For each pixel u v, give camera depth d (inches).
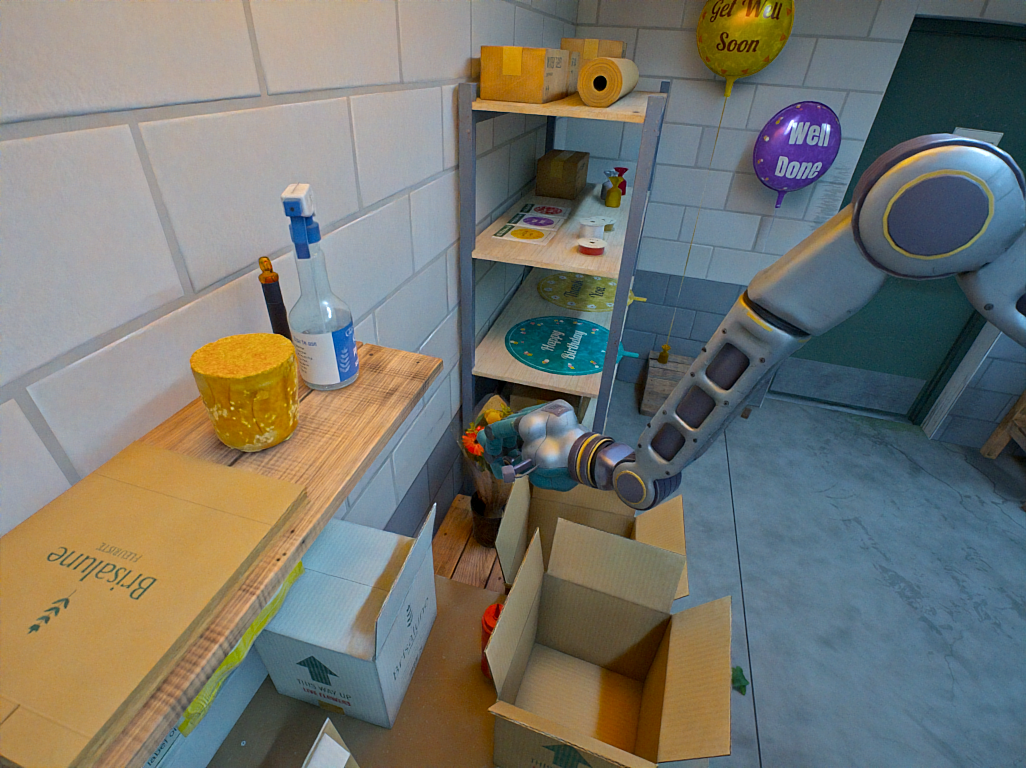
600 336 72.85
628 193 82.37
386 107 36.51
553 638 36.71
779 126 83.86
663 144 100.80
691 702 24.88
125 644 13.87
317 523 18.82
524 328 73.92
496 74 47.84
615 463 28.14
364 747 31.72
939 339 112.74
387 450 48.35
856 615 78.92
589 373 64.43
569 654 37.09
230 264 25.28
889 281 109.34
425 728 32.80
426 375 27.17
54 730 11.99
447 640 37.87
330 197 32.22
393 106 37.42
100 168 18.40
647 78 95.47
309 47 27.64
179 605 14.91
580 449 29.59
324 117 30.07
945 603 81.27
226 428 20.31
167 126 20.56
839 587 83.13
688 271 113.08
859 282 17.44
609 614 32.80
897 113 93.53
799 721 65.68
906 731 65.03
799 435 117.21
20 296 16.71
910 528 94.55
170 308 22.49
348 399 25.06
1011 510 99.52
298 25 26.51
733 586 82.61
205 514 17.83
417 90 40.49
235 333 26.51
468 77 50.04
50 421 18.37
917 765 61.74
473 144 49.40
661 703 26.71
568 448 30.30
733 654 72.99
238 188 24.82
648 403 118.94
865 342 117.78
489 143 59.80
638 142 101.87
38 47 15.73
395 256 42.46
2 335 16.42
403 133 39.68
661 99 42.46
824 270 17.85
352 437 22.67
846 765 61.59
